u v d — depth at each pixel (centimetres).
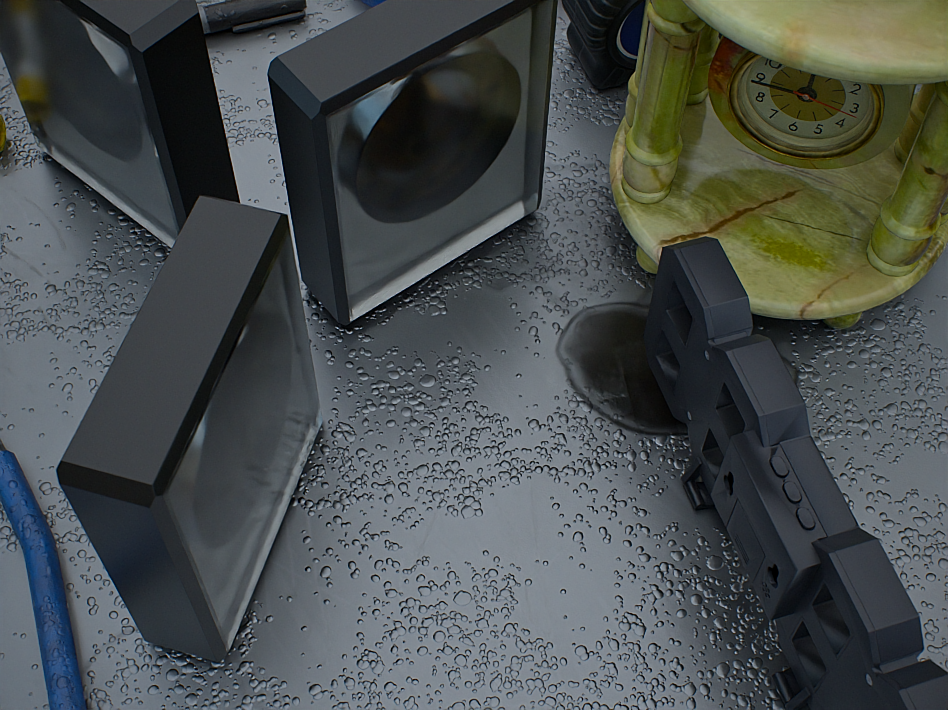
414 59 51.9
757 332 62.9
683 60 55.6
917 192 56.5
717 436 54.0
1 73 71.7
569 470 58.7
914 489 58.4
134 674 53.2
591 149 69.2
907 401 60.9
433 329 62.8
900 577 56.0
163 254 65.0
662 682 53.3
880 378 61.6
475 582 55.6
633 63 70.0
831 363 62.0
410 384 61.0
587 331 62.8
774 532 47.8
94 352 61.8
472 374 61.4
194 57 55.1
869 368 61.9
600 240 65.9
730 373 50.8
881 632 44.6
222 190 62.2
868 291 60.6
